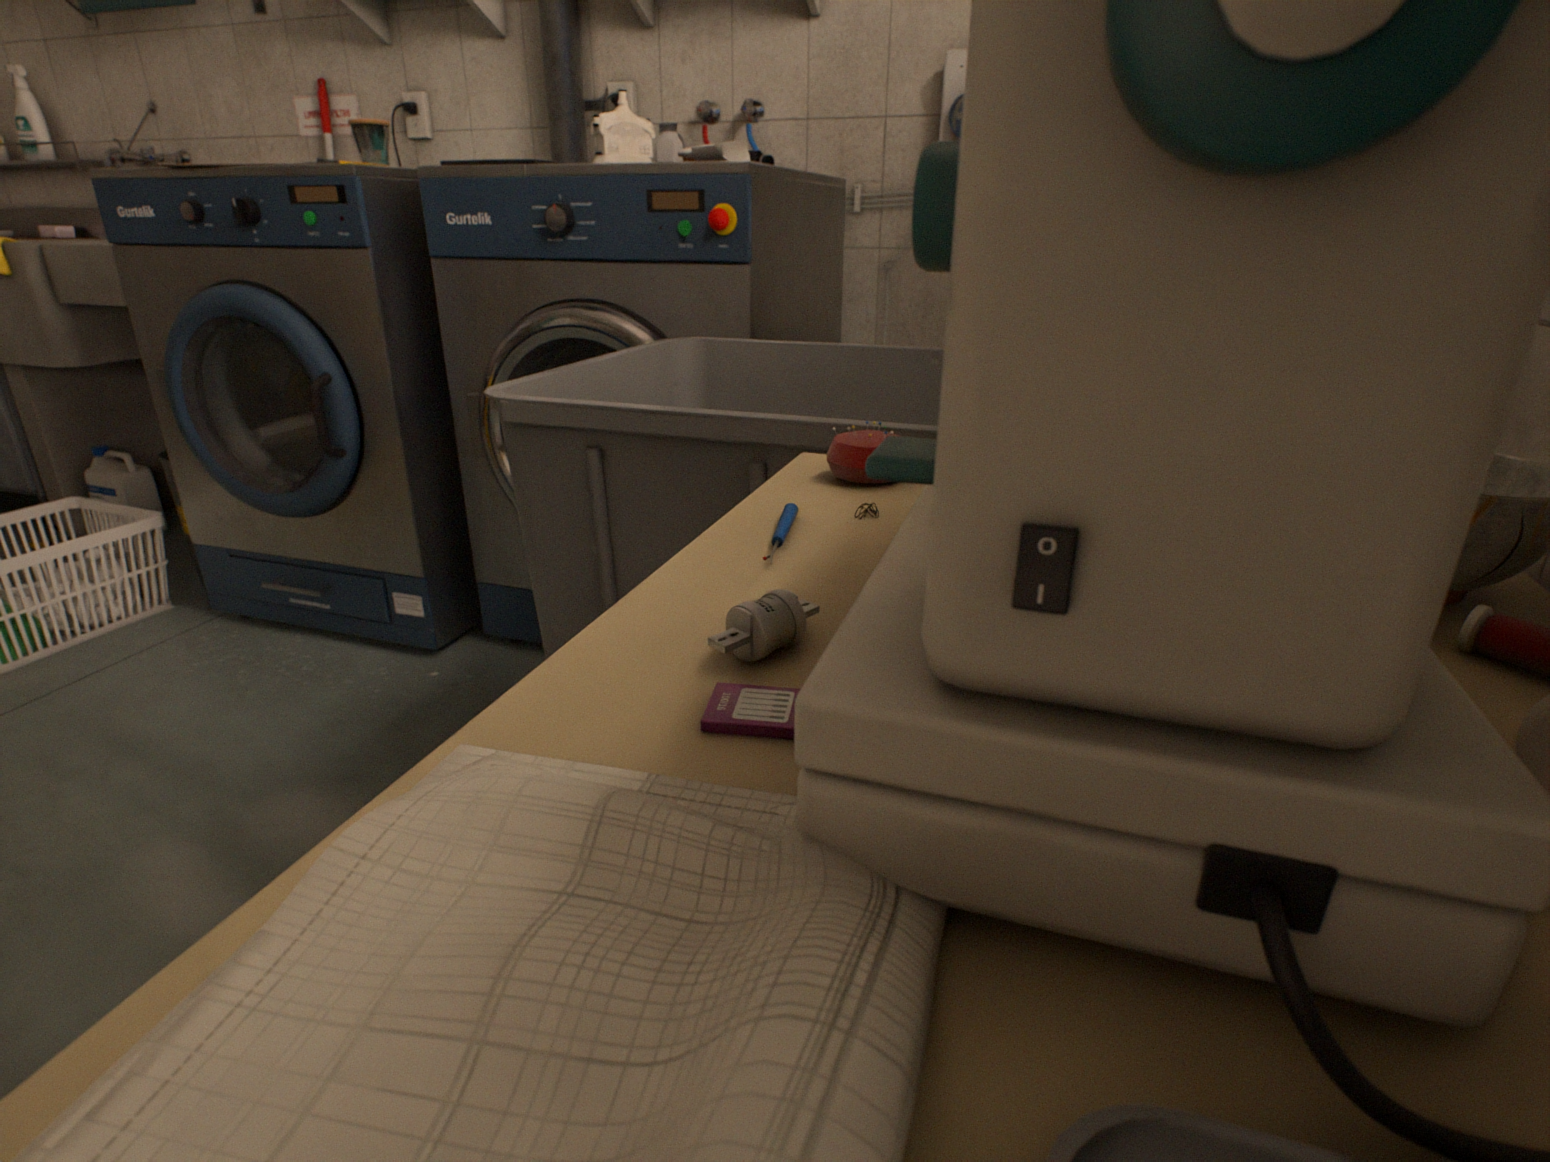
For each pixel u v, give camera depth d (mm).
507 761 341
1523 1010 238
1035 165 190
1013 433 212
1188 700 223
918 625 294
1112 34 158
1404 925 216
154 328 1923
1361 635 204
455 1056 217
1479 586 471
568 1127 200
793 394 1425
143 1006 238
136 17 2662
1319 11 143
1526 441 584
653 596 499
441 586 2000
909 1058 192
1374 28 142
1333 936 223
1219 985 246
